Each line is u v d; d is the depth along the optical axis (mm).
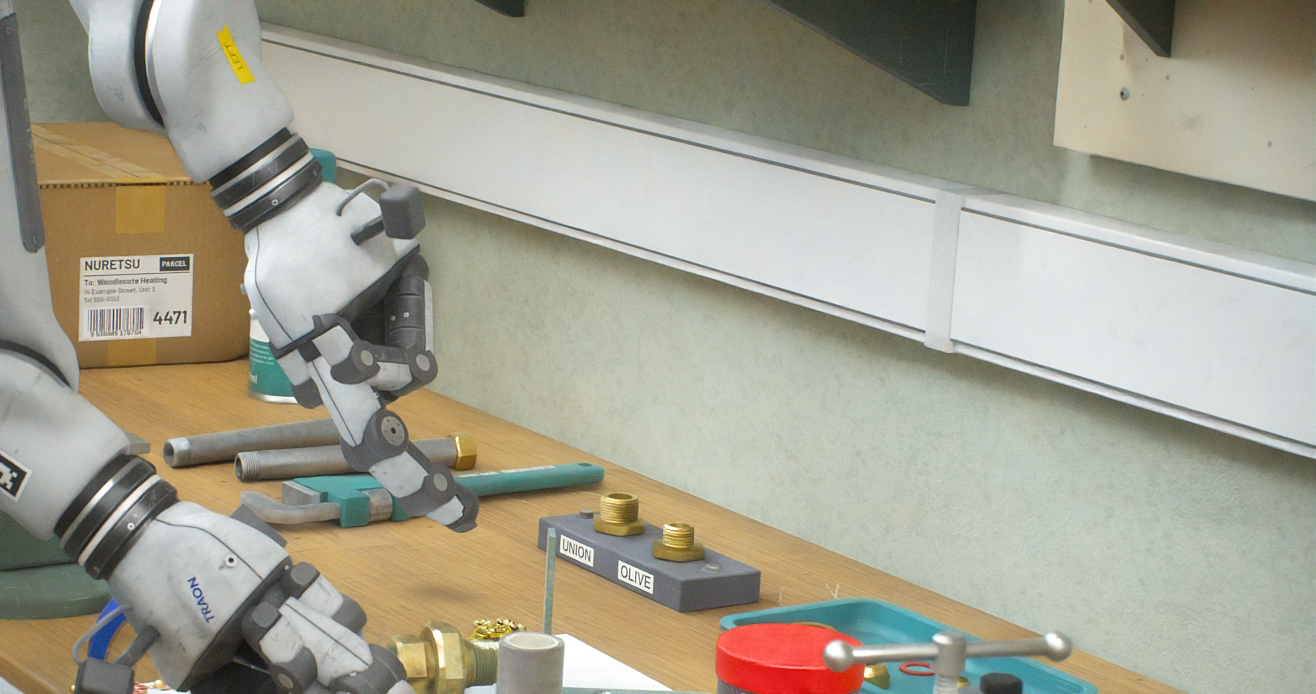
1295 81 1730
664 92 2293
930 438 2066
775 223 2124
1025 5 1956
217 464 2299
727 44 2223
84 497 1521
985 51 1991
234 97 1681
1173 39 1807
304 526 2138
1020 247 1917
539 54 2431
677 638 1923
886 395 2101
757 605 2007
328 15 2709
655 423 2334
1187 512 1869
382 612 1943
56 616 1889
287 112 1704
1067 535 1960
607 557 2043
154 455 2315
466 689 1791
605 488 2294
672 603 1984
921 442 2074
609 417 2386
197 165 1692
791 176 2105
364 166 2595
